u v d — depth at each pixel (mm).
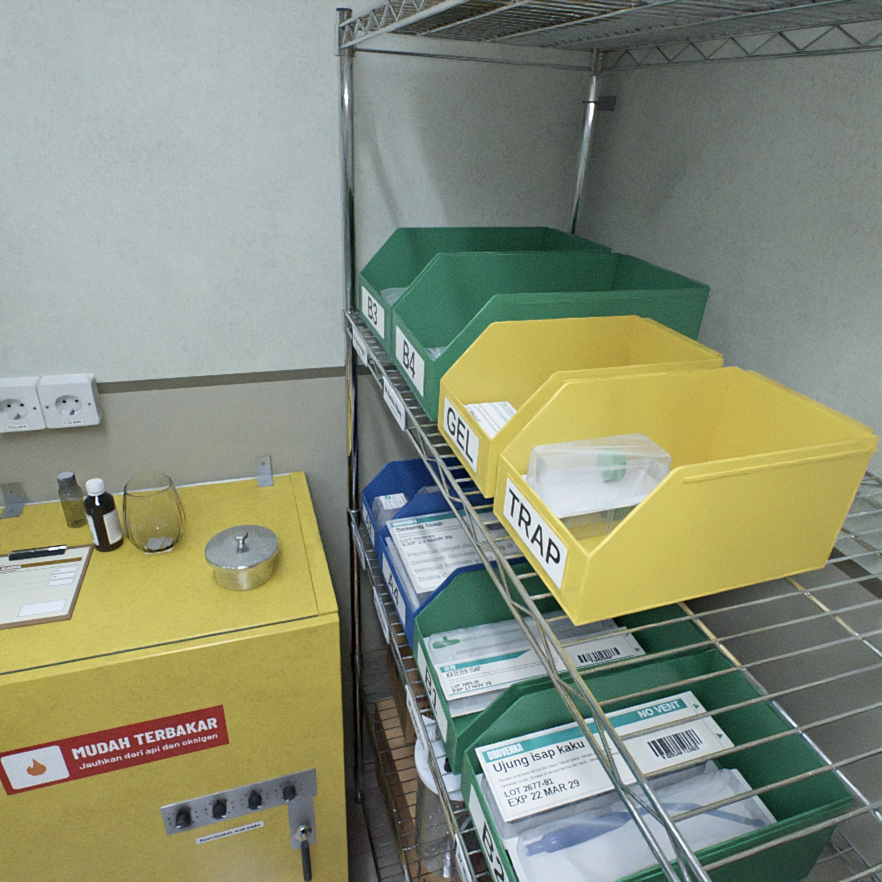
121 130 933
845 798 640
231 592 957
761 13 610
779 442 547
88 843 972
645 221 1042
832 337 736
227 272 1072
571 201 1164
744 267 852
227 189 1013
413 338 773
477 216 1162
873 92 661
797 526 481
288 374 1190
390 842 1550
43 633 866
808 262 757
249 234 1055
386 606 1544
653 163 1008
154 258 1027
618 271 936
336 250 1111
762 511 457
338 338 1188
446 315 897
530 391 728
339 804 1123
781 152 777
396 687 1364
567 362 726
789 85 757
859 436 476
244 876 1134
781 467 441
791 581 512
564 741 751
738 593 925
